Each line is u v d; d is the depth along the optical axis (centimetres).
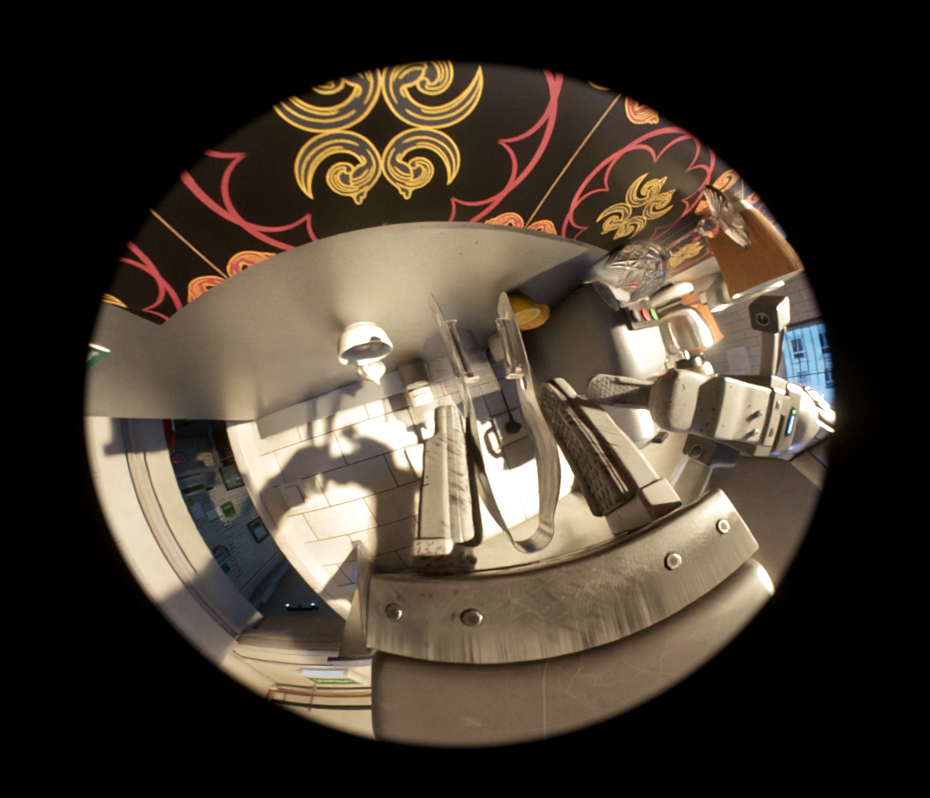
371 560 37.6
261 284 7.6
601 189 5.9
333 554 35.6
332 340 19.7
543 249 14.0
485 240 11.9
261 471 34.0
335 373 30.3
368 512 39.8
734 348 69.1
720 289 16.9
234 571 114.7
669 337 30.7
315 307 13.0
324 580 33.6
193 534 32.0
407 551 40.7
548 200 7.7
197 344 7.4
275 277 7.8
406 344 30.2
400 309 19.3
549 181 6.0
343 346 17.4
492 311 27.3
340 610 32.4
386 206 6.6
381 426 42.9
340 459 39.7
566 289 24.2
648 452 51.6
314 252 7.7
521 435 49.7
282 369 20.0
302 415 36.9
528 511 49.8
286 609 120.3
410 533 41.6
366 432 41.9
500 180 6.0
